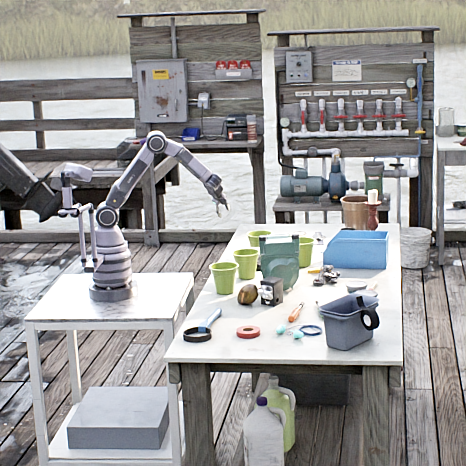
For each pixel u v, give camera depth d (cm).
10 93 1179.1
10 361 579.9
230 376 545.7
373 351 341.0
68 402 521.4
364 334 348.1
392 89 748.7
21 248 817.6
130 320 395.0
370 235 442.5
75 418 426.6
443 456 448.6
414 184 751.4
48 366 570.2
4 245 828.8
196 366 347.9
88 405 438.8
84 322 397.2
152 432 416.1
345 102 756.9
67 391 535.1
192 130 780.4
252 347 349.1
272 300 389.3
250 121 745.0
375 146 761.3
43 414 409.8
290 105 762.2
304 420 428.9
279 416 383.6
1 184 941.8
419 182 766.8
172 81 762.6
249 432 378.4
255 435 377.7
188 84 772.9
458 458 446.3
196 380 349.3
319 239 480.0
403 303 649.3
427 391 516.4
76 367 462.3
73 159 1189.1
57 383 546.1
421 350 570.5
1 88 1179.1
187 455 357.2
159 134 405.7
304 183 742.5
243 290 389.7
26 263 774.6
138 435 417.0
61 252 801.0
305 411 437.4
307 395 441.0
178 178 1168.4
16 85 1175.6
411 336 592.2
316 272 429.2
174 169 1165.8
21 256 794.4
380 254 429.5
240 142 752.5
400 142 757.9
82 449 420.9
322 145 766.6
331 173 740.7
